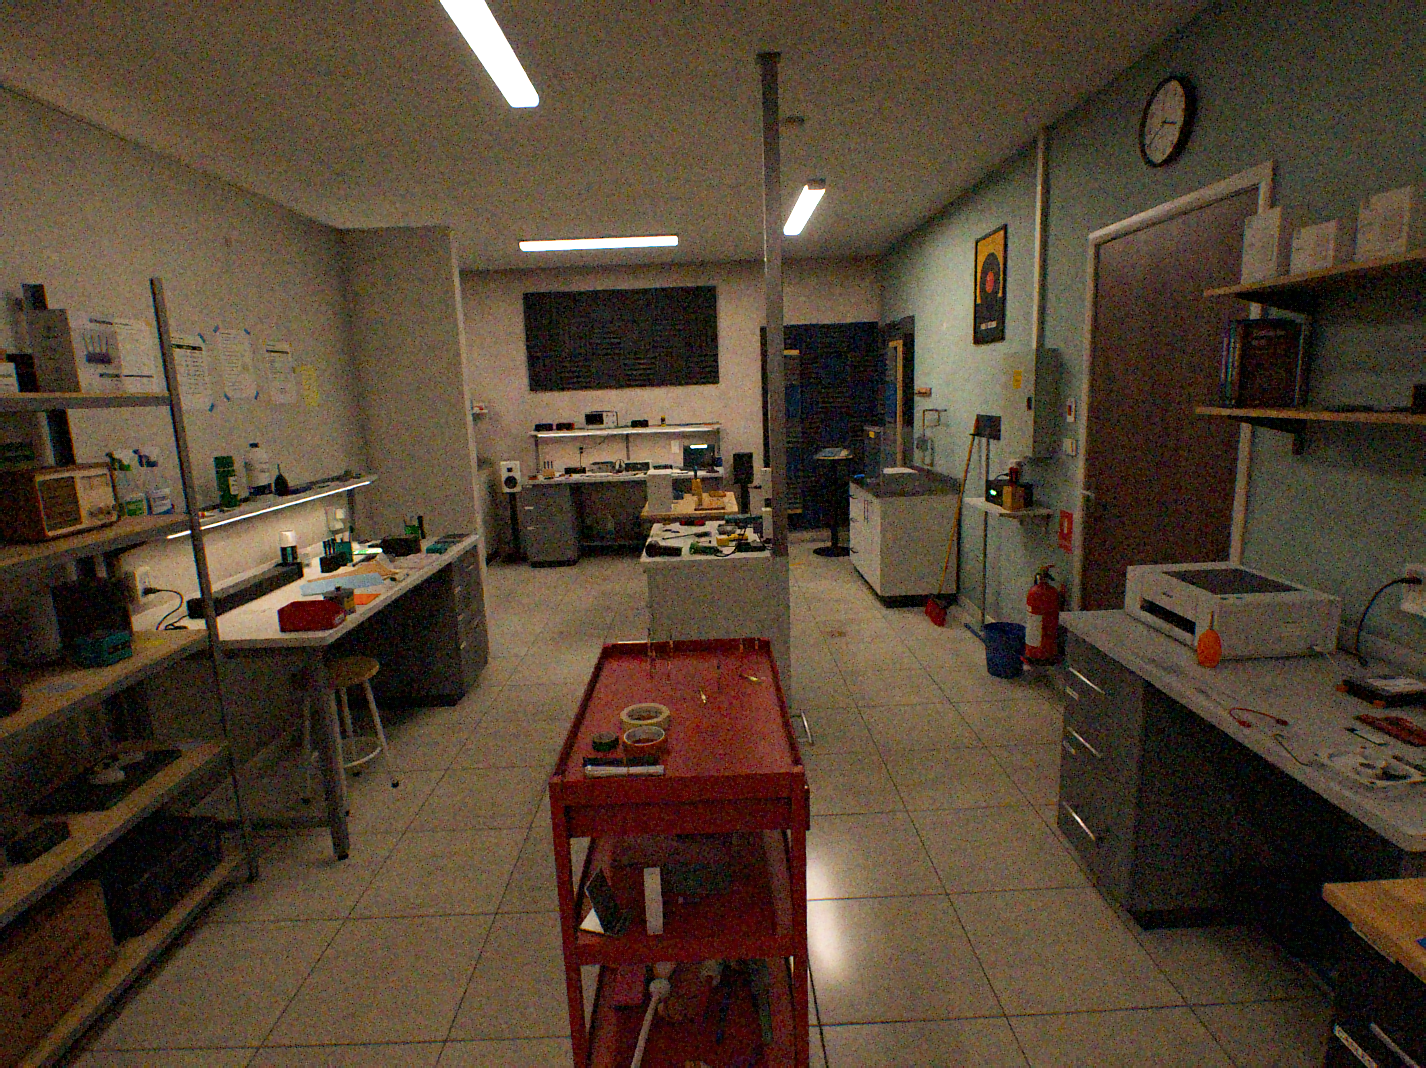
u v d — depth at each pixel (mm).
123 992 1964
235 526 3058
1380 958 1059
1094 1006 1813
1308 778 1345
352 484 3675
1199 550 2575
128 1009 1907
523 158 3717
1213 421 2475
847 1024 1798
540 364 7023
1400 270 1644
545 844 2575
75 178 2312
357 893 2347
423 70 2670
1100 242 3124
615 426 6945
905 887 2282
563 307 6955
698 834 1739
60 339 1907
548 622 5118
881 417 6991
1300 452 2101
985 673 3929
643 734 1519
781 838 1711
